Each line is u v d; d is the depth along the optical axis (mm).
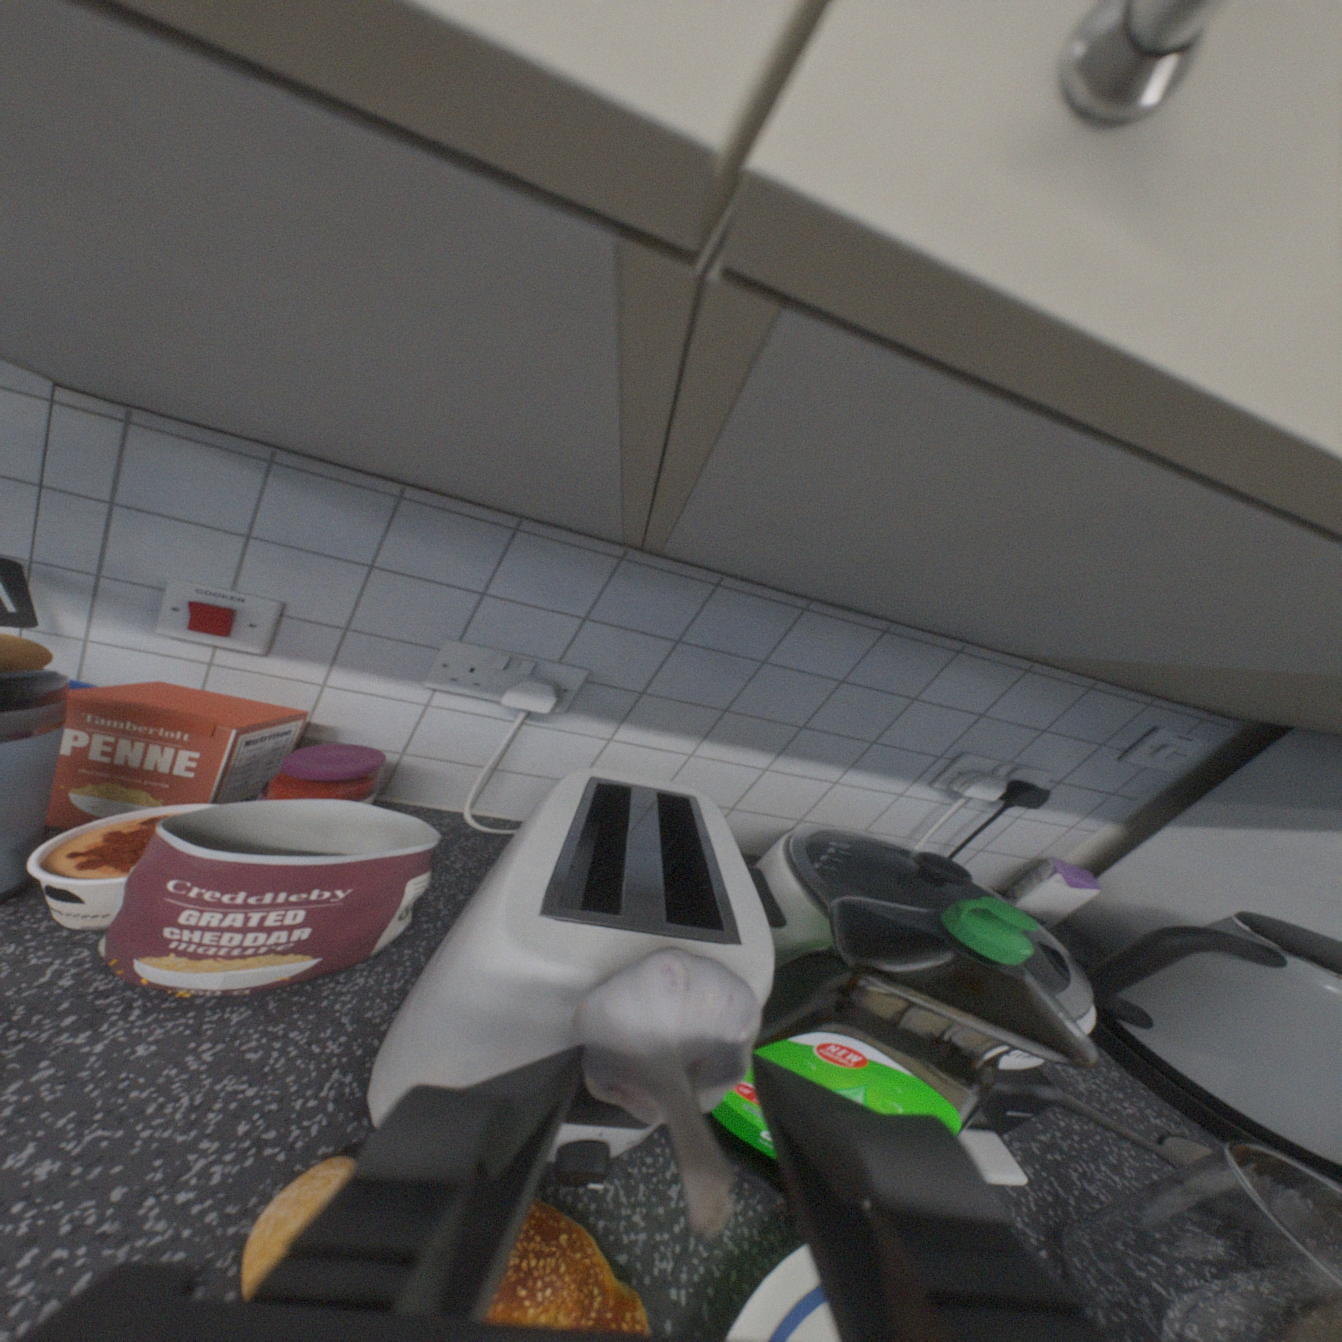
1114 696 475
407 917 252
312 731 401
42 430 293
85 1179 149
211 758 284
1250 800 472
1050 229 66
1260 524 114
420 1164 64
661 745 444
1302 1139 265
